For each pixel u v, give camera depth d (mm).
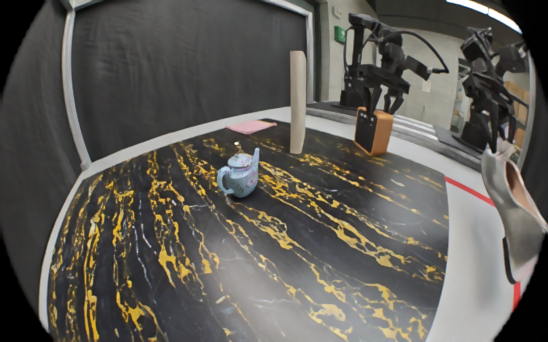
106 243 135
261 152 377
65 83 194
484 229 103
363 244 154
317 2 1502
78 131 295
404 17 2521
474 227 118
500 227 81
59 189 172
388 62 256
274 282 127
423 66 174
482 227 108
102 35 241
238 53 655
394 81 300
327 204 218
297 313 99
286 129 535
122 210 197
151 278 115
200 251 154
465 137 318
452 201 181
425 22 2192
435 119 2525
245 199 234
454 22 1286
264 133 503
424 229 151
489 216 115
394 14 2603
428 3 1310
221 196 240
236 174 215
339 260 142
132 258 129
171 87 531
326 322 89
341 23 1766
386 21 3255
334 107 692
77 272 77
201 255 150
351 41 2083
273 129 539
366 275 121
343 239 164
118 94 393
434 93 2332
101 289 79
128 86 407
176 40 459
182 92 569
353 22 435
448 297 64
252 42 670
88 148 362
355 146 399
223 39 579
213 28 525
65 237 109
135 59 381
